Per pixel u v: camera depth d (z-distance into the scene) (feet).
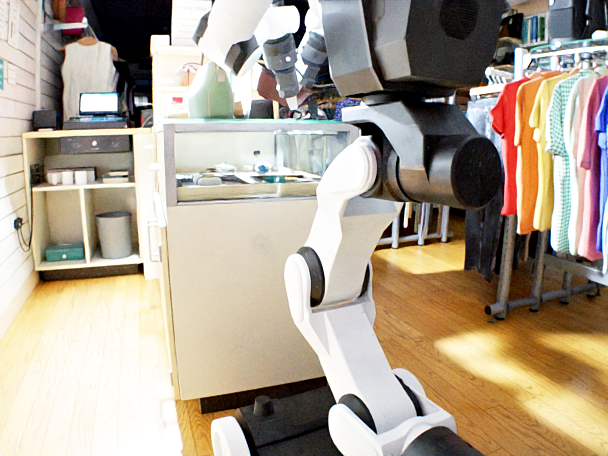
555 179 5.100
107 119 8.342
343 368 3.035
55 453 3.577
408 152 2.184
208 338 4.146
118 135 8.093
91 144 7.937
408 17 1.918
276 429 3.286
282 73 3.733
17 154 7.313
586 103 4.369
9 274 6.430
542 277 7.009
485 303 7.584
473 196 2.055
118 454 3.694
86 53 9.955
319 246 3.196
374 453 2.479
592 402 4.455
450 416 2.721
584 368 5.218
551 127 4.805
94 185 8.150
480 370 5.333
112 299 7.507
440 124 2.177
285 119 4.210
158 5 18.821
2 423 3.864
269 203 4.108
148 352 5.692
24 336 5.859
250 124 3.898
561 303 7.496
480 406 4.566
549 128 4.813
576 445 3.769
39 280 8.265
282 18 3.331
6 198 6.510
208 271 4.021
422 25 1.970
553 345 5.913
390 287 8.430
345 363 3.011
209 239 3.967
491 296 7.922
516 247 7.575
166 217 3.791
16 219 6.835
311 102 4.327
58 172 8.482
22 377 4.787
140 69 34.663
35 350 5.487
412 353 5.823
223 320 4.167
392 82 2.264
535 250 7.800
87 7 16.301
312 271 3.172
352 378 2.949
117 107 8.945
